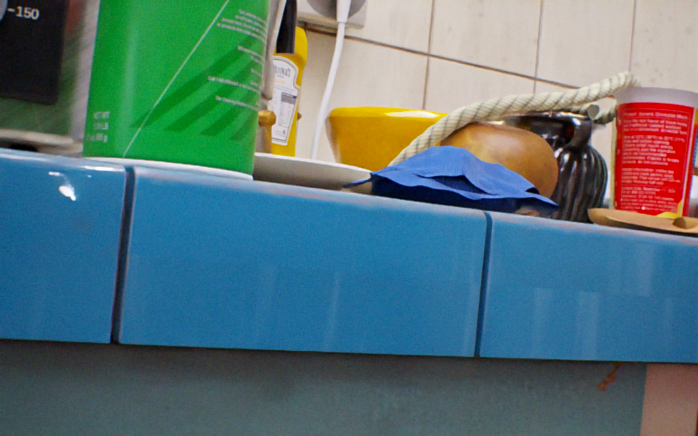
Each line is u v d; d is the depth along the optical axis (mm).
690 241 487
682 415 523
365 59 1094
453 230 412
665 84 1335
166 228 349
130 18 379
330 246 382
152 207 346
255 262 367
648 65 1318
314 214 378
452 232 411
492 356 424
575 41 1250
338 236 384
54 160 330
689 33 1357
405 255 400
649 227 522
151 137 375
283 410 391
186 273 353
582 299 449
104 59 386
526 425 454
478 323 424
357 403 408
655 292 473
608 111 822
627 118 737
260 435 386
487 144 659
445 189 427
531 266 433
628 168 735
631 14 1299
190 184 353
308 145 1061
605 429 480
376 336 394
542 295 437
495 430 445
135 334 344
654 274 473
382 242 394
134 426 360
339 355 403
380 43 1106
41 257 327
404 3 1118
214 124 382
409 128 782
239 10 387
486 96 1180
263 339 369
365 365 409
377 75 1103
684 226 552
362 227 389
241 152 393
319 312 381
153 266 347
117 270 347
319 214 380
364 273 390
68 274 332
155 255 347
